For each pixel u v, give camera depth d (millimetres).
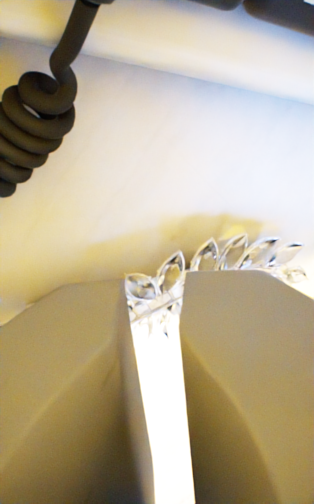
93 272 128
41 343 65
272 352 56
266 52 91
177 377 166
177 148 117
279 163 132
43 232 116
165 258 135
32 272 121
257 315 66
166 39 81
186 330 64
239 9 85
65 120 88
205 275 83
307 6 78
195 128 116
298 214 146
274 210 141
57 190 111
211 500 71
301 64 95
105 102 104
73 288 84
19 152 88
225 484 60
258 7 77
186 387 67
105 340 64
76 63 98
